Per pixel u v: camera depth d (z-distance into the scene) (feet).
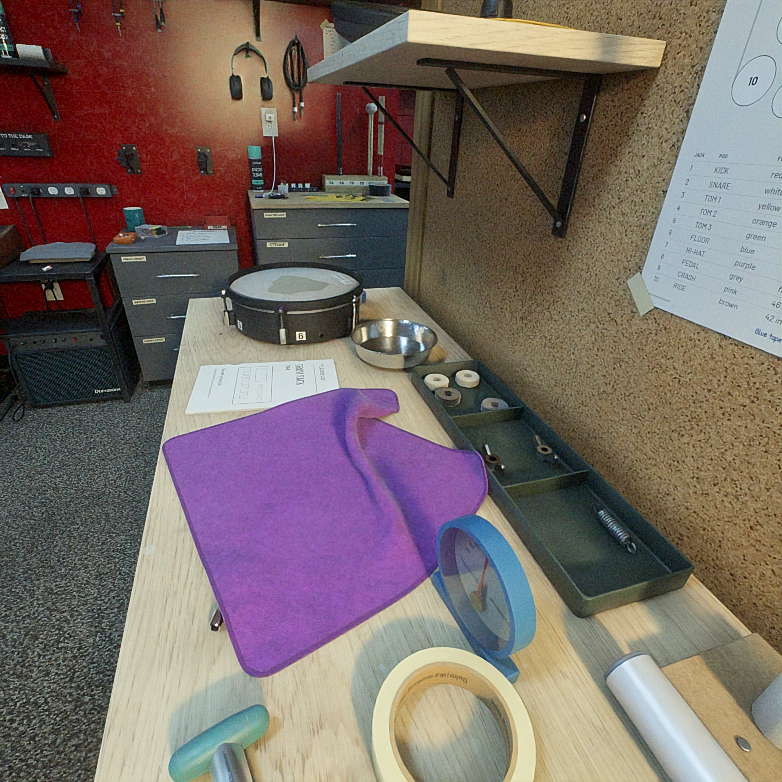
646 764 0.965
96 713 3.270
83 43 5.850
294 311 2.525
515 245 2.194
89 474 5.410
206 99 6.518
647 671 1.015
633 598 1.275
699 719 0.964
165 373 7.013
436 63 1.404
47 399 6.502
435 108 2.852
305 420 2.002
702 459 1.383
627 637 1.208
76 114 6.179
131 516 4.876
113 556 4.428
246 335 2.726
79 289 7.261
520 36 1.207
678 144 1.338
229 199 7.250
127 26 5.892
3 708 3.273
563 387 1.974
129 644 1.138
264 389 2.209
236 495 1.588
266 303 2.515
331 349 2.658
